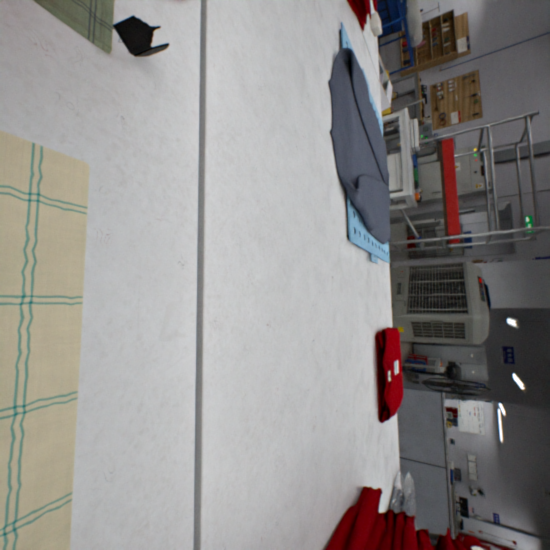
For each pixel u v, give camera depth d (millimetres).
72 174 231
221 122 393
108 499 240
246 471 393
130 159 276
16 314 196
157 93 307
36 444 201
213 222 368
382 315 1196
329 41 818
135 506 259
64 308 221
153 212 294
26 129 208
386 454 1104
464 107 5679
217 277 368
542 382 7669
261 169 472
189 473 312
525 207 5111
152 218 292
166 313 300
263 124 486
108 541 238
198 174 367
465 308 3081
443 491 5050
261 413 431
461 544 626
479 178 5276
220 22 405
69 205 228
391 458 1175
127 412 258
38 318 207
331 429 657
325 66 775
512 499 11276
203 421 334
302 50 648
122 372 257
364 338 940
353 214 919
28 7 214
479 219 8970
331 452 649
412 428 5358
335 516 646
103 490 237
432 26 6086
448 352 8372
